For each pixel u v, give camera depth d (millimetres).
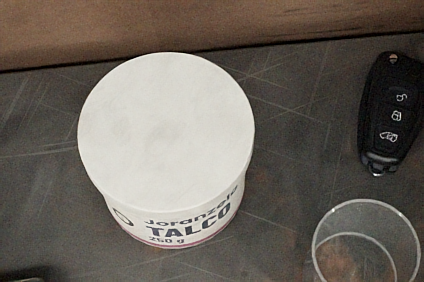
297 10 521
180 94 415
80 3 488
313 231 465
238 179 401
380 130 475
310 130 492
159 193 393
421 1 524
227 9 512
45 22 503
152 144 404
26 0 479
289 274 455
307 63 511
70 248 464
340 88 503
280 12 521
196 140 405
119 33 525
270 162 483
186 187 394
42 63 549
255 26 534
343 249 460
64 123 497
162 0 495
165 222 414
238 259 459
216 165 399
